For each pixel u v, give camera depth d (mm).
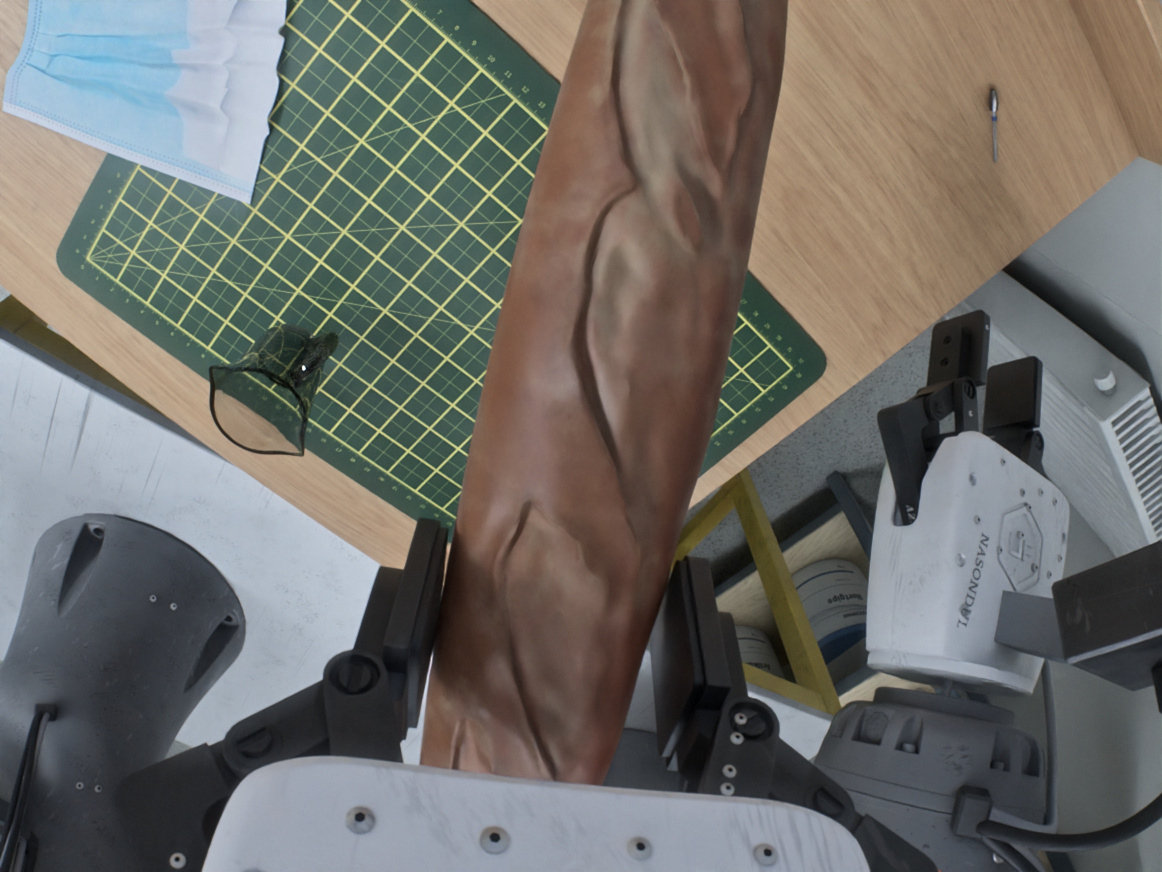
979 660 274
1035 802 244
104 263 418
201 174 394
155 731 550
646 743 827
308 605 693
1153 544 215
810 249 455
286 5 351
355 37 365
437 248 435
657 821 101
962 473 285
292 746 119
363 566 669
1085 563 1364
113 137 376
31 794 464
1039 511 307
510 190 420
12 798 402
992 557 284
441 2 359
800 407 520
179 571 624
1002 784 241
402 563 573
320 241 426
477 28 369
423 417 499
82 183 391
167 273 426
